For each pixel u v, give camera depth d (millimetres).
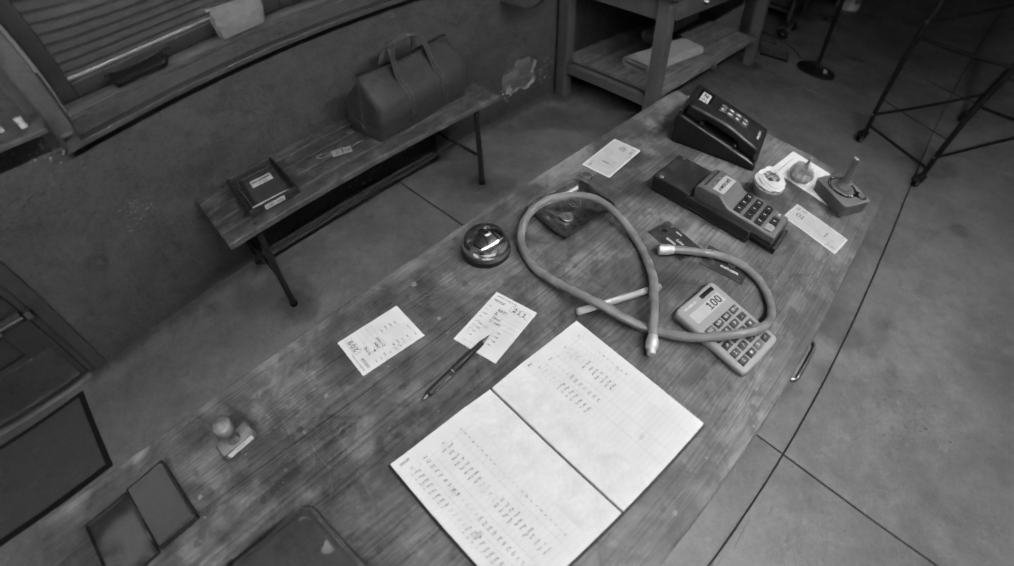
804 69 3367
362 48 1959
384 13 1928
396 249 2175
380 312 791
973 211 2268
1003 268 1980
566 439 631
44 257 1427
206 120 1649
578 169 1015
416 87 1903
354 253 2169
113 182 1497
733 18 3478
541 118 2837
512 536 550
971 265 2001
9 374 1519
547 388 678
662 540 545
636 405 656
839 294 1922
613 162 1026
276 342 1870
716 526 1357
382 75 1842
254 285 2068
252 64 1657
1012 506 1304
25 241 1357
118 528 551
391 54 1812
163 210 1706
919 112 3014
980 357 1663
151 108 1418
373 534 565
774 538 1308
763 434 1544
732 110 1086
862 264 2031
